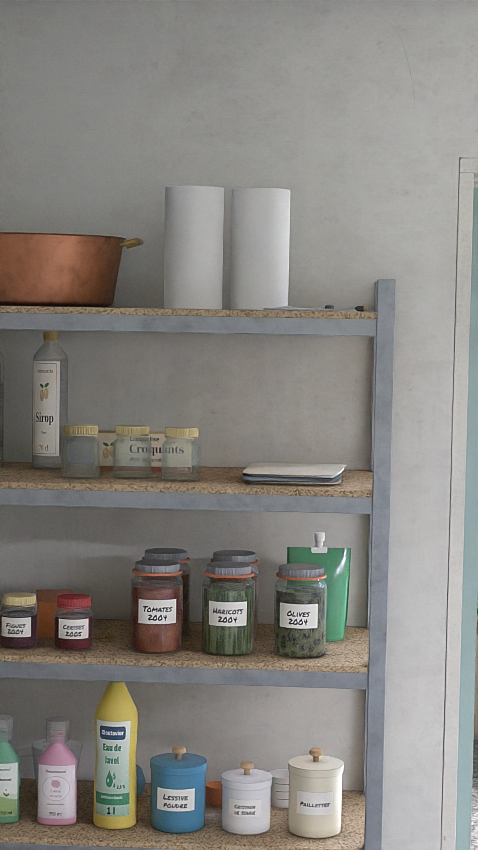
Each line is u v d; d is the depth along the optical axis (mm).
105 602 3430
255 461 3388
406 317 3347
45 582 3435
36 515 3426
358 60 3317
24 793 3353
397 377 3357
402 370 3355
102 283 3117
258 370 3374
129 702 3139
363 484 3099
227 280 3366
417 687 3399
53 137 3369
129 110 3355
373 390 3326
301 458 3381
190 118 3347
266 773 3162
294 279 3356
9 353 3406
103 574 3426
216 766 3439
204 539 3407
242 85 3336
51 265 3030
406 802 3417
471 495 3691
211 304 3140
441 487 3366
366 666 3016
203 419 3389
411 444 3364
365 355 3358
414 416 3360
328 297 3354
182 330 2993
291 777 3120
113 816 3129
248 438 3386
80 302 3080
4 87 3368
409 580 3384
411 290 3342
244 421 3384
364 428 3368
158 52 3342
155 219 3367
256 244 3140
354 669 3016
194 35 3335
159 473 3233
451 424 3356
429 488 3368
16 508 3428
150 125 3354
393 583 3387
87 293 3087
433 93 3312
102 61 3351
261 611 3409
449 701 3394
